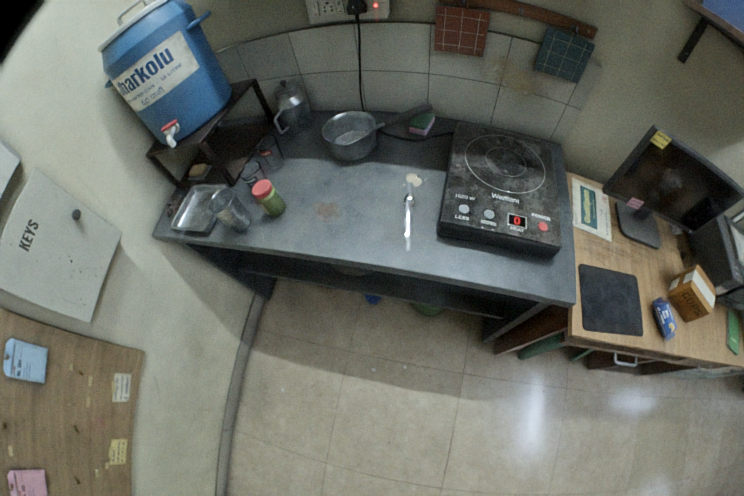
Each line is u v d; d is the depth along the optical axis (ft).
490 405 4.183
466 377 4.315
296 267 3.537
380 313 4.613
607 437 3.952
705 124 1.262
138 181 1.654
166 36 0.733
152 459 2.095
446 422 4.110
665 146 1.322
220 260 3.158
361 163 2.143
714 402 3.971
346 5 1.228
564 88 1.669
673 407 4.030
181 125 1.411
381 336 4.501
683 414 3.965
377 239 1.922
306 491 3.727
